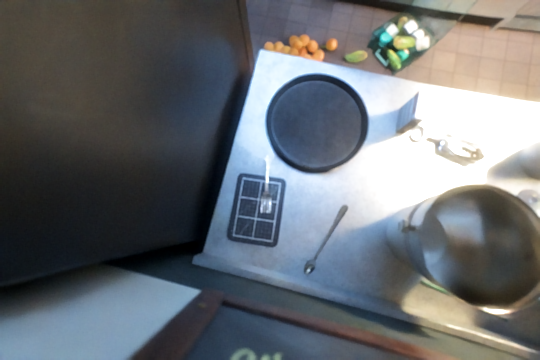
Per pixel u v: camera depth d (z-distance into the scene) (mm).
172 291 376
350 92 691
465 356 430
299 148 672
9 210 188
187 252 684
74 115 219
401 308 564
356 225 639
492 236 513
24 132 185
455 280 522
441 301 603
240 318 306
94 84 232
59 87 201
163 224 444
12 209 190
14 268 203
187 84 408
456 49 1708
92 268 390
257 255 631
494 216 496
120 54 254
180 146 438
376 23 1758
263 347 251
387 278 615
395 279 614
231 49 577
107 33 233
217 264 562
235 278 541
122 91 268
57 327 230
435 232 627
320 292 547
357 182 658
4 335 209
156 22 297
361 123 681
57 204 224
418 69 1689
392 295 608
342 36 1746
